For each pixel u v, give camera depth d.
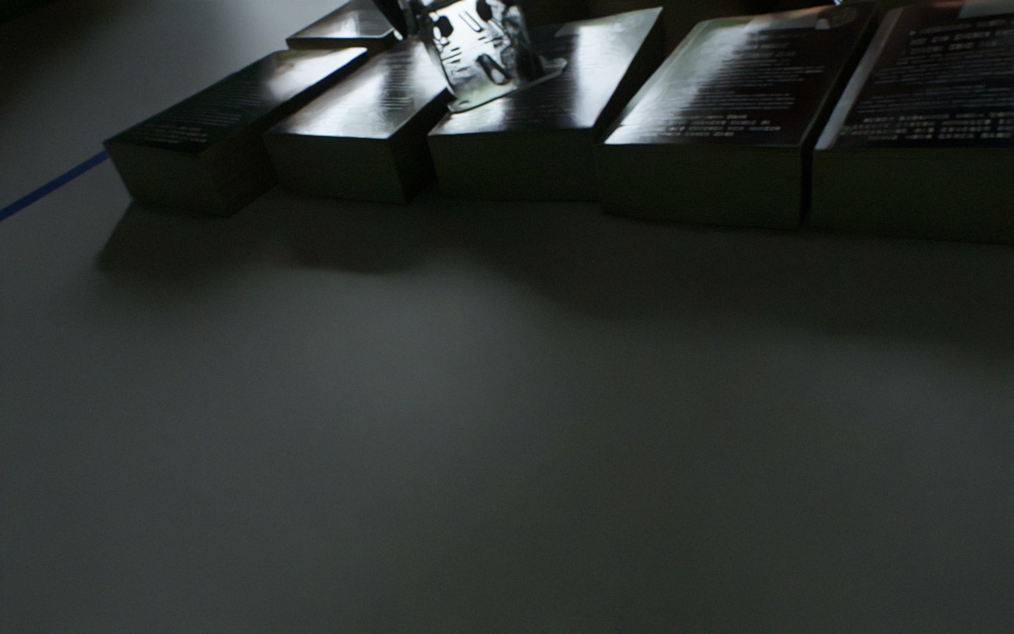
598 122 0.488
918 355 0.357
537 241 0.486
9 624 0.346
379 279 0.489
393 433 0.383
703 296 0.415
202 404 0.430
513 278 0.461
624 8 0.649
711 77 0.497
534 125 0.496
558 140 0.491
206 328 0.485
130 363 0.472
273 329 0.470
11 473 0.419
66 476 0.408
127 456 0.410
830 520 0.304
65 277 0.567
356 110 0.571
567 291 0.441
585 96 0.512
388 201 0.558
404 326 0.447
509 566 0.314
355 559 0.332
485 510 0.337
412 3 0.477
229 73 0.837
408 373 0.415
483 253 0.488
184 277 0.536
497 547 0.322
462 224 0.519
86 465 0.411
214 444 0.403
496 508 0.337
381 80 0.606
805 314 0.390
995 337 0.357
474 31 0.519
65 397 0.459
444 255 0.495
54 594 0.353
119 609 0.339
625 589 0.297
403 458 0.369
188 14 1.034
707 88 0.486
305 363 0.439
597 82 0.524
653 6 0.634
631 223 0.480
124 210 0.633
